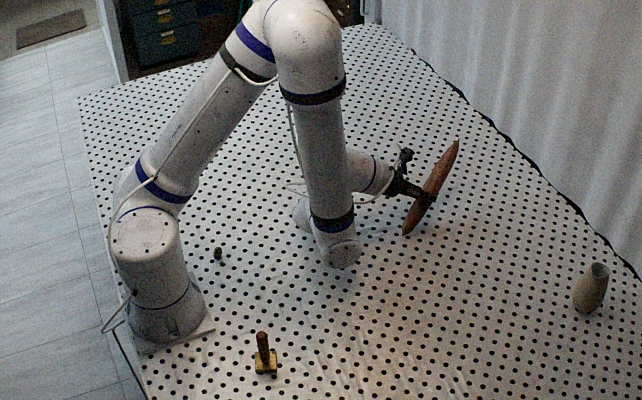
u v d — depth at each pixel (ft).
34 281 8.736
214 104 4.219
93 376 7.568
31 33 14.741
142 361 4.635
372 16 10.558
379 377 4.532
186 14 12.344
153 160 4.526
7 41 14.576
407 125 6.771
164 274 4.316
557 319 4.847
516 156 6.373
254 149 6.509
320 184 4.401
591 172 5.480
